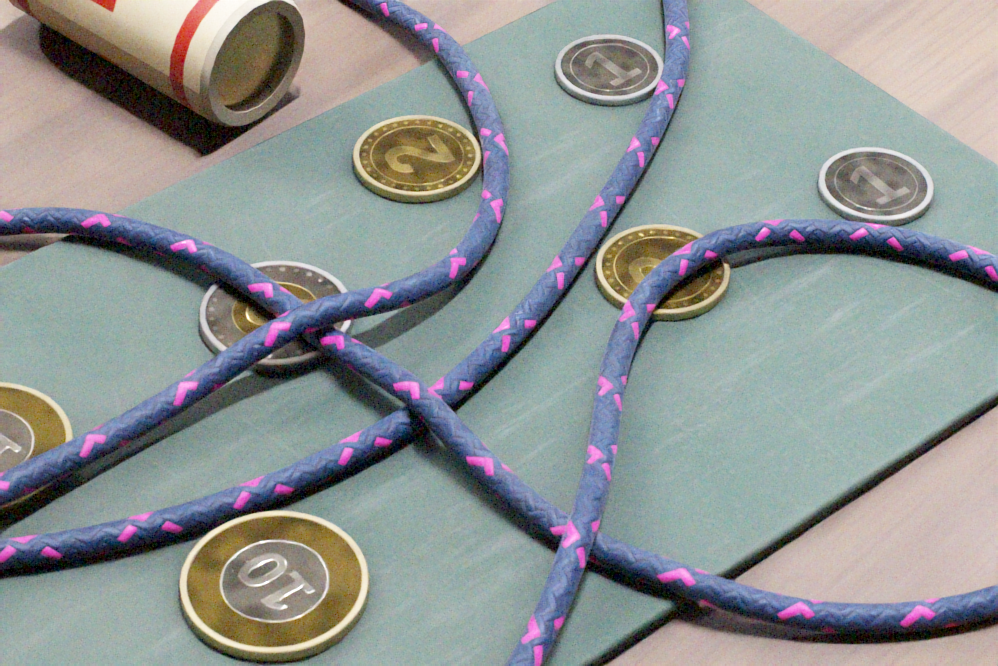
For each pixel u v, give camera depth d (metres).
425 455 0.379
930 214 0.423
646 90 0.445
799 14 0.471
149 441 0.380
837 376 0.394
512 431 0.383
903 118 0.443
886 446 0.382
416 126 0.436
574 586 0.352
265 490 0.367
